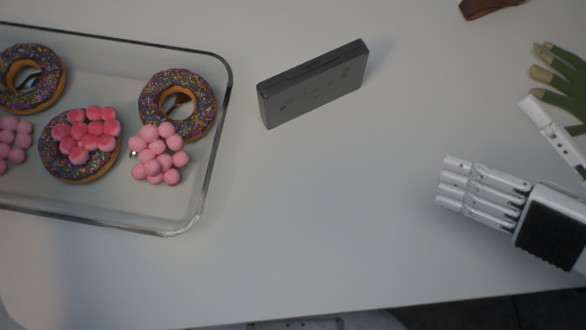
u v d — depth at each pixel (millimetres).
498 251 651
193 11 767
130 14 763
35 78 709
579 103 705
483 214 531
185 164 644
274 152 693
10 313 618
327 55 624
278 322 1190
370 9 772
